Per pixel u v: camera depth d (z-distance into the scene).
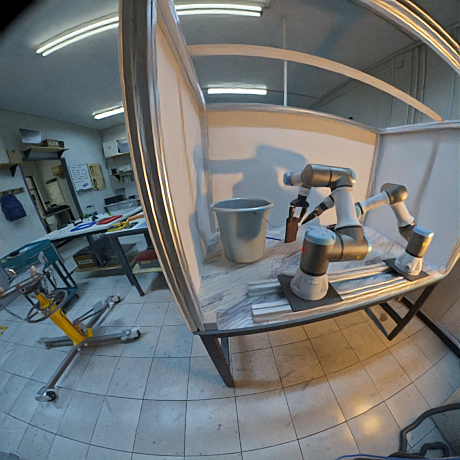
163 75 0.227
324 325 1.174
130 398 0.654
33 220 1.459
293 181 0.599
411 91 0.937
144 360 0.890
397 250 0.833
